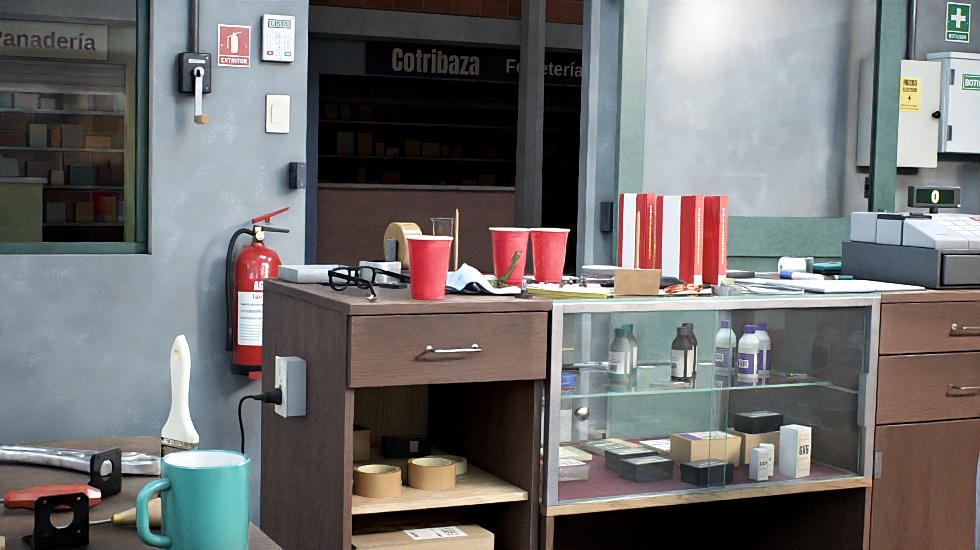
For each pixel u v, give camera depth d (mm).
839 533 3295
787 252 5008
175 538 1251
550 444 2856
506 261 3194
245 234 4398
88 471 1610
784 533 3486
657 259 3373
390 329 2697
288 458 3026
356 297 2777
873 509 3232
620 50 4782
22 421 4159
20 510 1445
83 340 4215
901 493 3264
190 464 1310
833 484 3170
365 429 3151
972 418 3351
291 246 4463
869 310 3183
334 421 2748
